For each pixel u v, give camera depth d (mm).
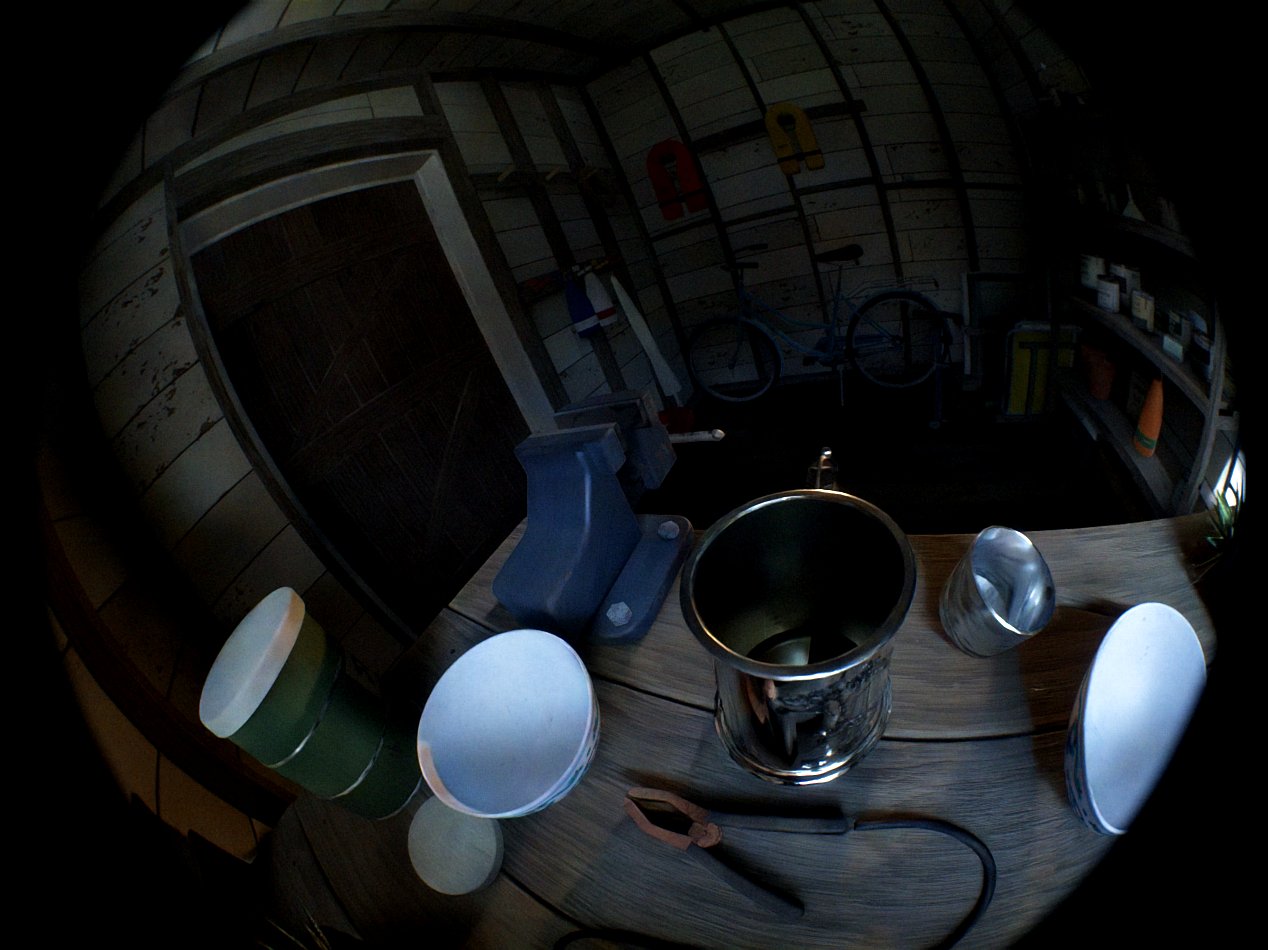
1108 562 103
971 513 1057
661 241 2378
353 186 889
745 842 115
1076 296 605
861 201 1611
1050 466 959
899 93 996
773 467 1815
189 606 411
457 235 1251
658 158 1833
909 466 1413
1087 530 131
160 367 361
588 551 259
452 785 142
